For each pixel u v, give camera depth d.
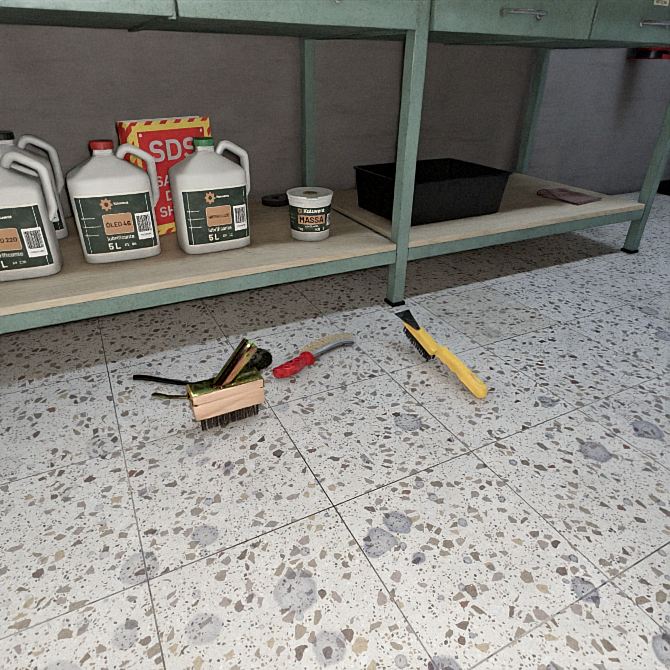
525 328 1.386
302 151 1.840
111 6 0.860
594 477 0.885
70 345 1.262
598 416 1.041
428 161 1.847
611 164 2.747
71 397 1.068
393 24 1.104
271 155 1.835
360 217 1.640
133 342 1.280
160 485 0.851
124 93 1.534
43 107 1.456
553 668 0.602
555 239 2.112
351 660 0.606
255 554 0.735
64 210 1.600
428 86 2.009
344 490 0.848
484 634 0.637
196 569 0.711
